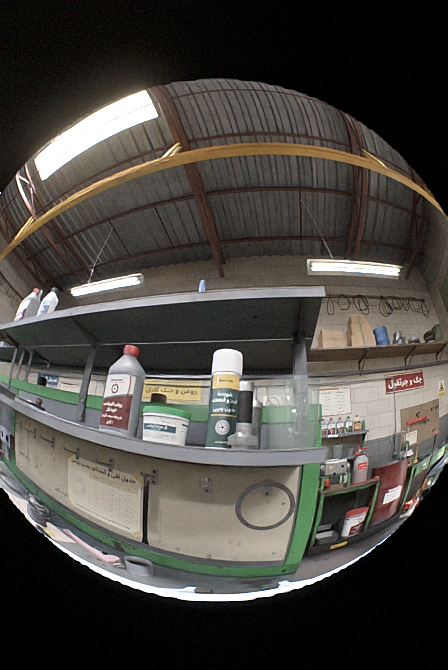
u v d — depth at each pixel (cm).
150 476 52.4
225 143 235.4
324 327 344.0
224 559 40.3
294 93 103.6
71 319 72.7
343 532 154.1
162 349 87.3
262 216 354.2
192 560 43.4
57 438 66.3
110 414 51.6
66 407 75.4
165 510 50.9
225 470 54.1
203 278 434.9
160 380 359.5
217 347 82.4
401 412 251.7
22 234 234.0
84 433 42.7
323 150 144.8
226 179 297.2
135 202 333.0
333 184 268.7
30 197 261.6
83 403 73.5
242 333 73.0
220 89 127.2
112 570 24.5
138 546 47.2
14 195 222.3
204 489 52.4
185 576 35.3
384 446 240.5
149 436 46.3
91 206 328.1
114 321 72.2
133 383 54.7
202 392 338.9
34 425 70.6
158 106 162.5
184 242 419.0
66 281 515.9
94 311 63.5
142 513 50.9
